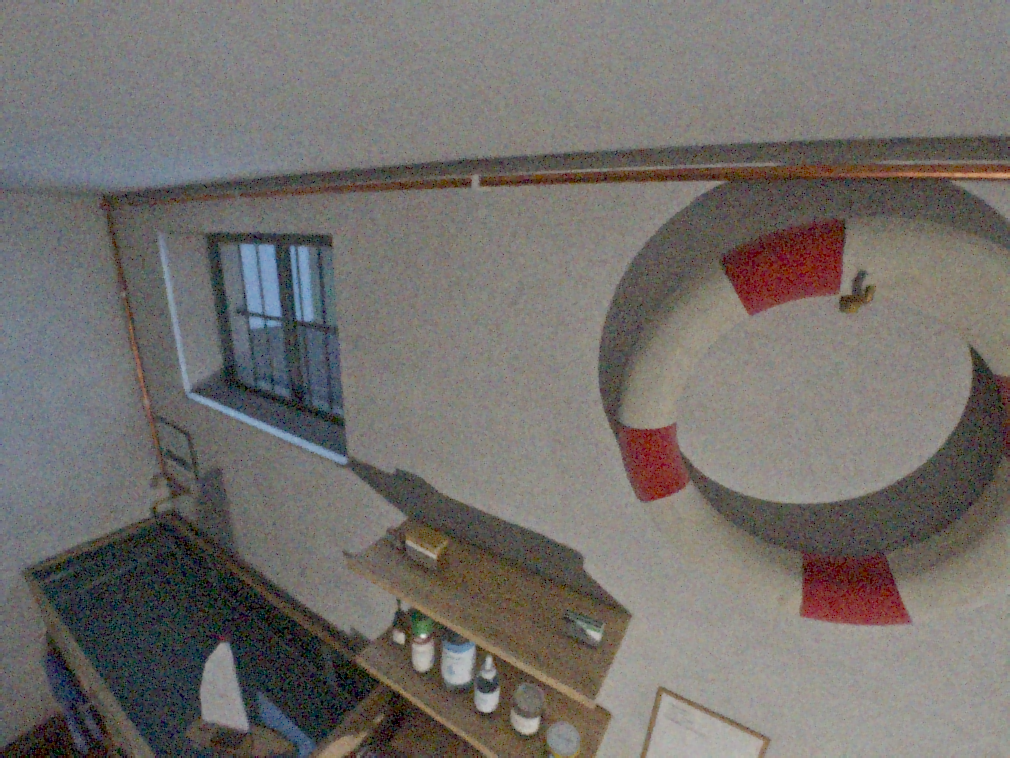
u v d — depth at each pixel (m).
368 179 0.959
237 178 1.173
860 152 0.526
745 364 0.657
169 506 2.184
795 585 0.602
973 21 0.253
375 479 1.212
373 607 1.390
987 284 0.426
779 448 0.660
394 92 0.464
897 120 0.449
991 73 0.318
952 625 0.590
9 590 1.687
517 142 0.668
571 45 0.338
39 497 1.727
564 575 0.943
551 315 0.808
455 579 0.950
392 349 1.050
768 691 0.762
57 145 0.754
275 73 0.416
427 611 0.872
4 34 0.322
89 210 1.692
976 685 0.589
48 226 1.596
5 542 1.654
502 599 0.901
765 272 0.529
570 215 0.743
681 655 0.839
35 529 1.733
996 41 0.272
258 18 0.308
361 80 0.431
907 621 0.537
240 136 0.683
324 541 1.448
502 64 0.381
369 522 1.280
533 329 0.835
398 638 1.109
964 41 0.278
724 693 0.809
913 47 0.295
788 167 0.541
